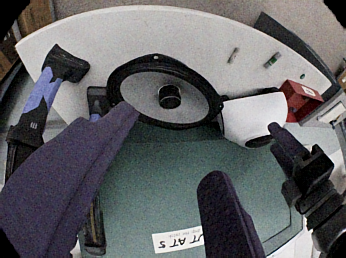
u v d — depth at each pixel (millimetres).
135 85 204
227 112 288
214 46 214
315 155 116
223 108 293
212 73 278
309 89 299
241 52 224
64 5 445
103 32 159
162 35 187
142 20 156
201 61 246
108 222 291
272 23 644
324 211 76
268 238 322
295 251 308
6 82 259
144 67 165
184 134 435
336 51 720
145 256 266
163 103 246
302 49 490
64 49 158
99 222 197
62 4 427
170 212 334
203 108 279
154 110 275
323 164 100
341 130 1056
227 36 192
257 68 262
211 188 80
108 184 336
